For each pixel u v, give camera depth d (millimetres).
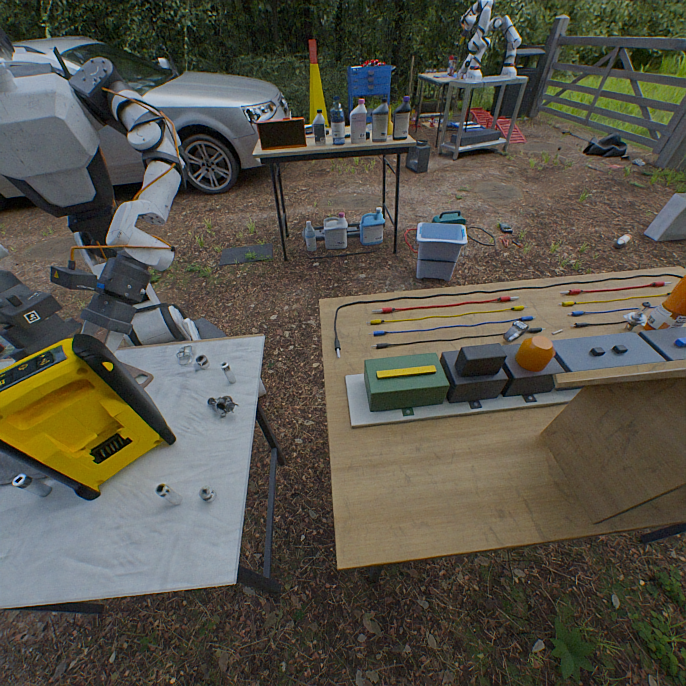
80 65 2880
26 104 683
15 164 729
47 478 571
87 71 745
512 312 844
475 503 512
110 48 3659
